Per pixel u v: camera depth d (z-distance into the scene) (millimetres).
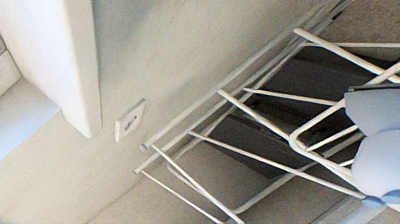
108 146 420
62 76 161
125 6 181
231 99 393
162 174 1056
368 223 400
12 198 337
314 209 478
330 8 601
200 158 1015
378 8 543
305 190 599
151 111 415
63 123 261
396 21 535
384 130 182
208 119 911
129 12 189
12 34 194
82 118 195
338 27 618
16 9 145
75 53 126
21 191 337
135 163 699
